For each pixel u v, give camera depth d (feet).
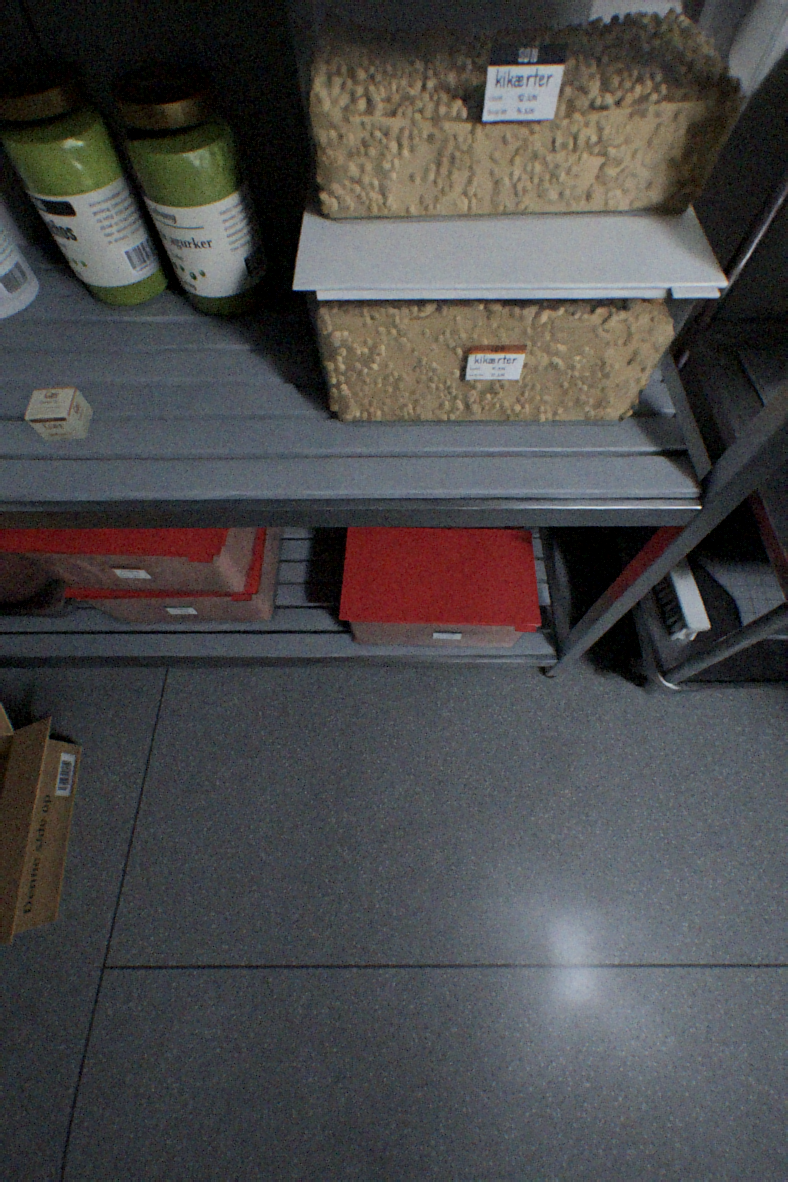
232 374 1.762
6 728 2.601
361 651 3.019
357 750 3.134
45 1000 2.574
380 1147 2.327
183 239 1.619
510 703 3.266
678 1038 2.502
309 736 3.173
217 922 2.723
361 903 2.763
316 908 2.752
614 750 3.129
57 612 2.907
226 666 3.101
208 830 2.929
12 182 1.988
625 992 2.584
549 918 2.729
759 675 2.710
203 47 1.644
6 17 1.546
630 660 3.278
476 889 2.792
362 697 3.286
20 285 1.876
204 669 3.372
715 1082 2.427
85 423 1.630
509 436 1.627
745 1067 2.452
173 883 2.807
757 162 1.941
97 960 2.648
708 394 2.208
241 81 1.720
